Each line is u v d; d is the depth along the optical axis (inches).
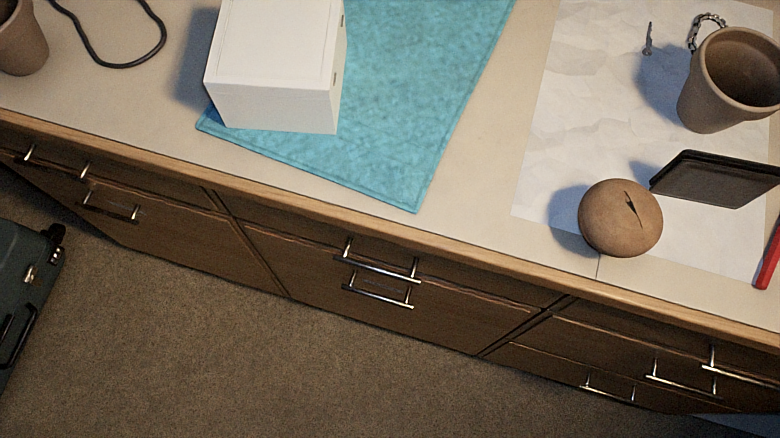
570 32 28.23
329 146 25.56
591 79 27.19
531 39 28.06
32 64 26.51
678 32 28.30
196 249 45.39
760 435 50.47
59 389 55.40
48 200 62.95
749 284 23.45
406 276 27.96
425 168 25.18
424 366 56.50
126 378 55.86
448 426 54.41
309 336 57.54
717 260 23.82
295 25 23.41
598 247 21.87
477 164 25.45
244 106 23.91
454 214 24.55
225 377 55.98
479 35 27.92
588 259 23.82
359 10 28.46
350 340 57.42
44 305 58.52
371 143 25.63
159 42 27.58
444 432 54.21
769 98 23.60
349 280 38.43
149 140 25.82
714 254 23.92
